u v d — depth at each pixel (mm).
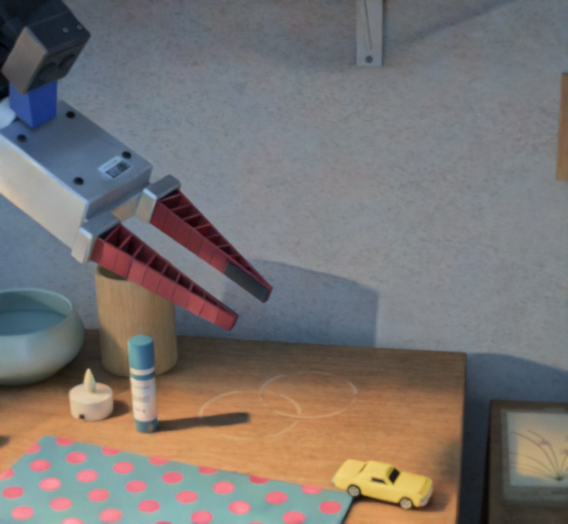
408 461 912
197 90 1076
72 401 979
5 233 1160
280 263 1120
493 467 990
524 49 1012
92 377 983
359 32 1027
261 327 1147
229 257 715
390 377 1049
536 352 1107
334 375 1055
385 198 1080
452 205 1072
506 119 1036
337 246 1104
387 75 1041
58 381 1047
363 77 1045
